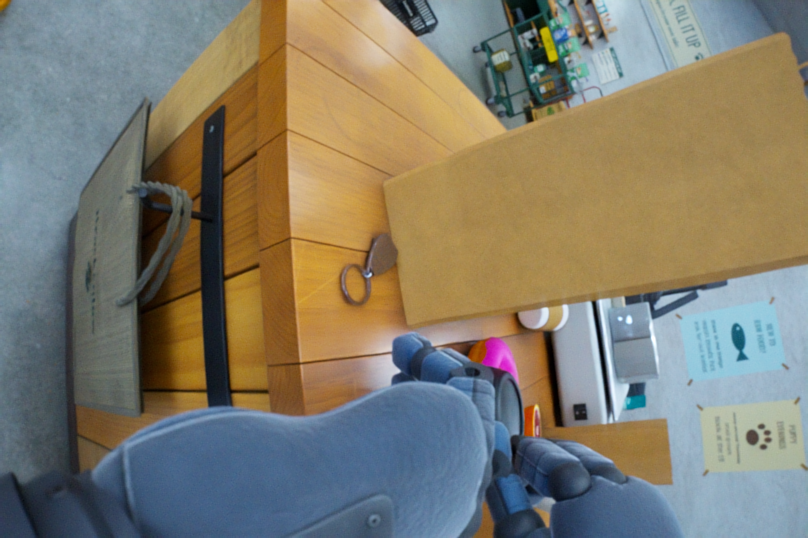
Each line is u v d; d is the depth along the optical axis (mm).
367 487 73
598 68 6017
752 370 1991
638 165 250
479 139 631
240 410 72
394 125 408
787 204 196
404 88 446
